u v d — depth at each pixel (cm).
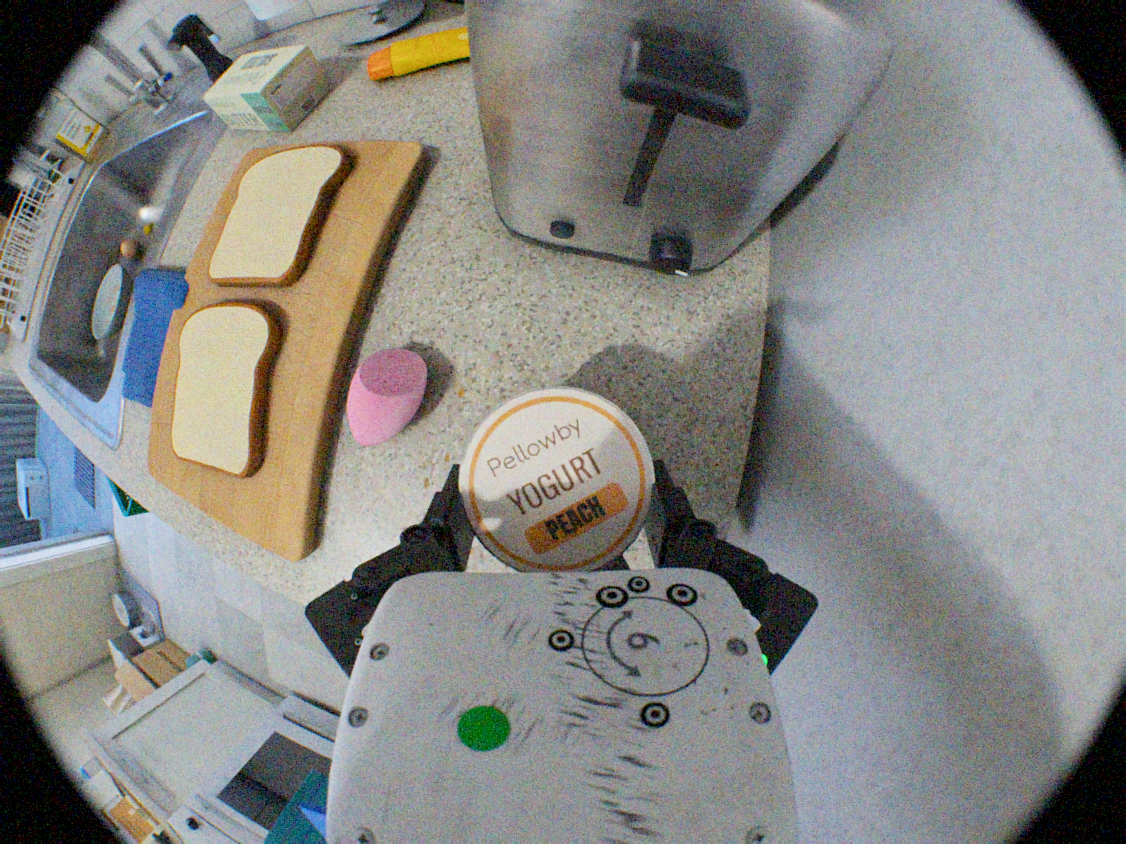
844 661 11.4
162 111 19.6
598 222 17.6
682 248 17.8
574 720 5.6
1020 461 5.9
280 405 19.3
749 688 6.1
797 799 9.1
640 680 6.4
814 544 16.4
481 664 6.8
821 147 9.4
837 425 16.8
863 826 5.1
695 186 13.2
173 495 20.0
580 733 5.3
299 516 19.3
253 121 19.5
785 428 21.9
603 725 5.5
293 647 105.0
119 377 19.4
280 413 19.3
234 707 78.3
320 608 9.4
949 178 8.3
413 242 21.9
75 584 59.1
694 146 10.9
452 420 21.8
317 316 19.6
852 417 15.7
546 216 17.8
